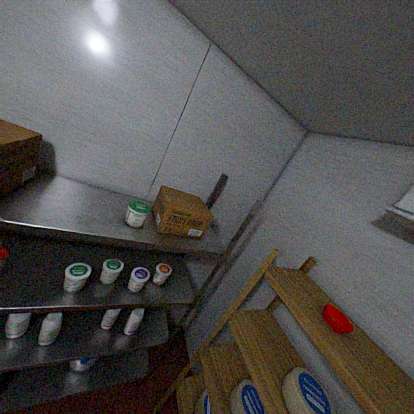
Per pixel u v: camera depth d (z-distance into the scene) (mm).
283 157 1293
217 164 1125
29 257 830
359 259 827
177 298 1021
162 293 1003
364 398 451
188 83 855
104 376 1186
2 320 897
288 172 1308
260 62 770
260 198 1413
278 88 903
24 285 724
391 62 469
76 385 1094
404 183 772
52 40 639
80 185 857
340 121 897
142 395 1304
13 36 604
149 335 1158
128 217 750
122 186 978
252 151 1173
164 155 985
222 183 1193
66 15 623
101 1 636
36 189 683
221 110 972
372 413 433
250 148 1156
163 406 1306
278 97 998
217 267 964
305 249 1047
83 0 621
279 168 1331
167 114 887
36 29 614
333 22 448
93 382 1139
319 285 934
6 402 930
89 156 853
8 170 552
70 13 624
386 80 530
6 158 526
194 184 1135
